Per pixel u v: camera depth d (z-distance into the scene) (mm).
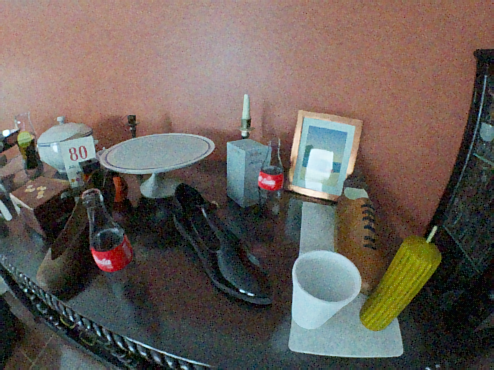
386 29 517
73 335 578
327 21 553
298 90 676
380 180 759
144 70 723
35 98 859
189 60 686
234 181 499
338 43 579
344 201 415
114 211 450
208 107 755
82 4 600
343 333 224
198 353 204
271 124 746
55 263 244
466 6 359
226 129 782
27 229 342
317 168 542
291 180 568
